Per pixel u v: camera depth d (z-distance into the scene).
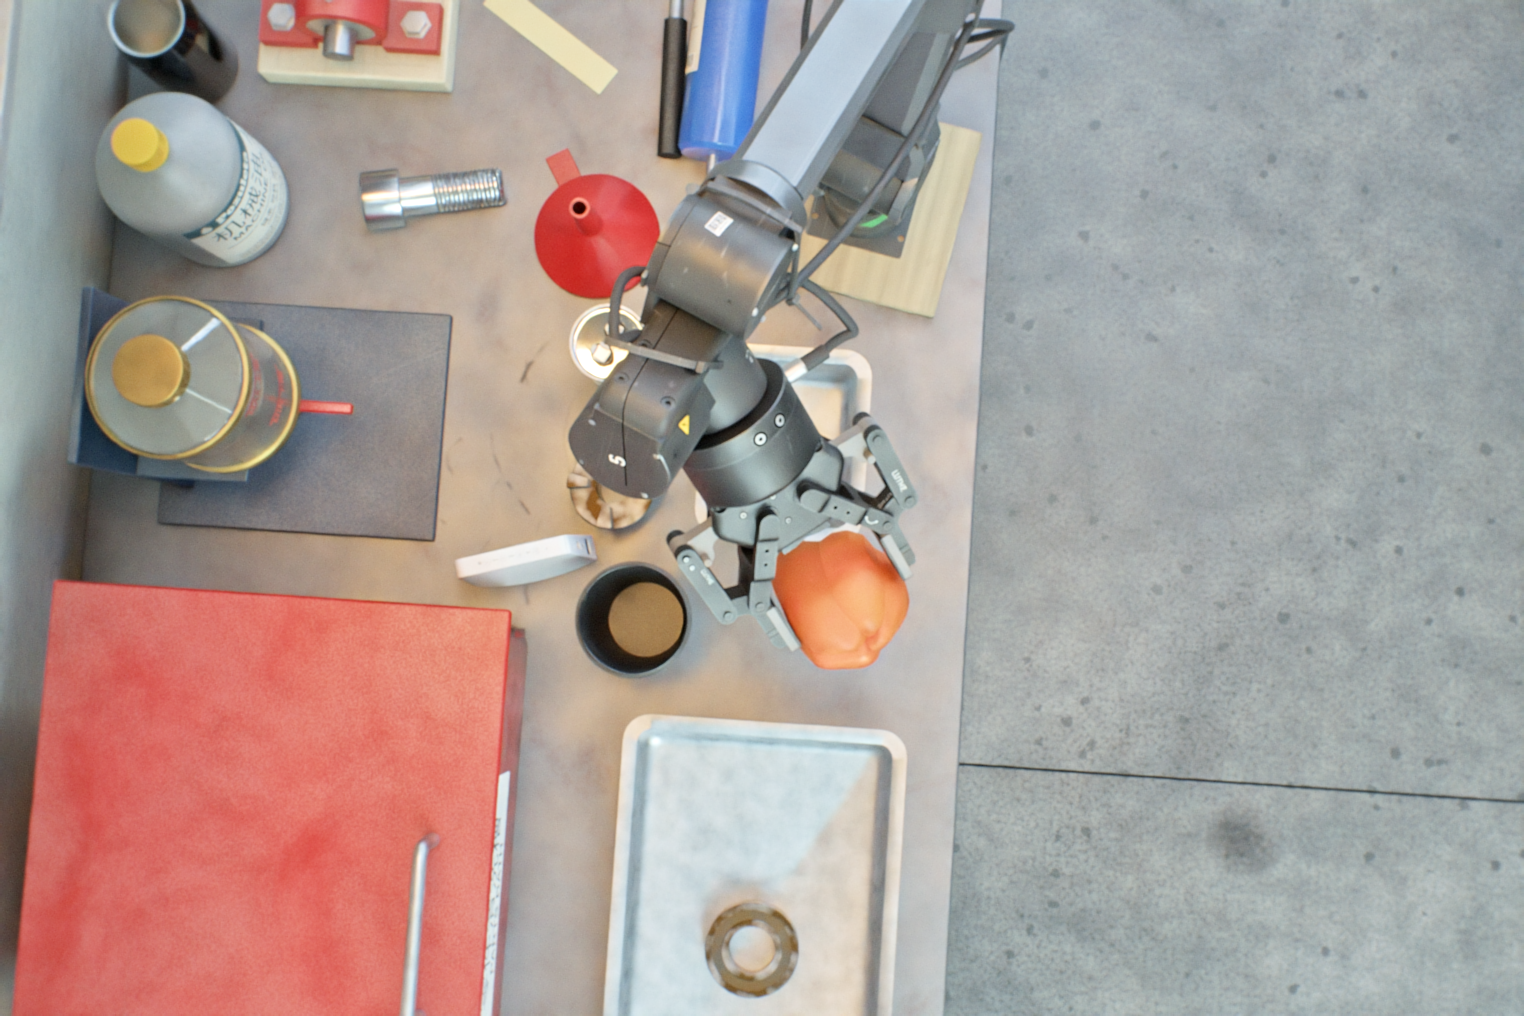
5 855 1.380
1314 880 2.224
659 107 1.437
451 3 1.432
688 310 0.890
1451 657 2.240
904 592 1.073
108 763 1.263
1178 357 2.277
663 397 0.883
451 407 1.436
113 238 1.454
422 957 1.247
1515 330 2.268
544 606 1.422
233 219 1.350
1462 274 2.275
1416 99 2.294
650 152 1.448
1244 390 2.271
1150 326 2.280
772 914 1.379
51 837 1.260
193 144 1.302
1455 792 2.227
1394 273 2.278
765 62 1.451
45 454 1.405
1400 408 2.265
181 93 1.422
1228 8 2.309
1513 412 2.261
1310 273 2.280
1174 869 2.229
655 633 1.415
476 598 1.424
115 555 1.434
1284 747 2.237
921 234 1.424
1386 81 2.296
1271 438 2.266
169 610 1.270
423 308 1.443
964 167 1.427
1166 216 2.291
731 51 1.394
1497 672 2.237
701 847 1.402
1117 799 2.237
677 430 0.906
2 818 1.371
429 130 1.454
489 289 1.443
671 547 1.014
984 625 2.258
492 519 1.429
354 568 1.428
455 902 1.249
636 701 1.415
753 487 0.970
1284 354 2.273
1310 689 2.241
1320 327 2.275
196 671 1.266
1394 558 2.251
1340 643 2.245
